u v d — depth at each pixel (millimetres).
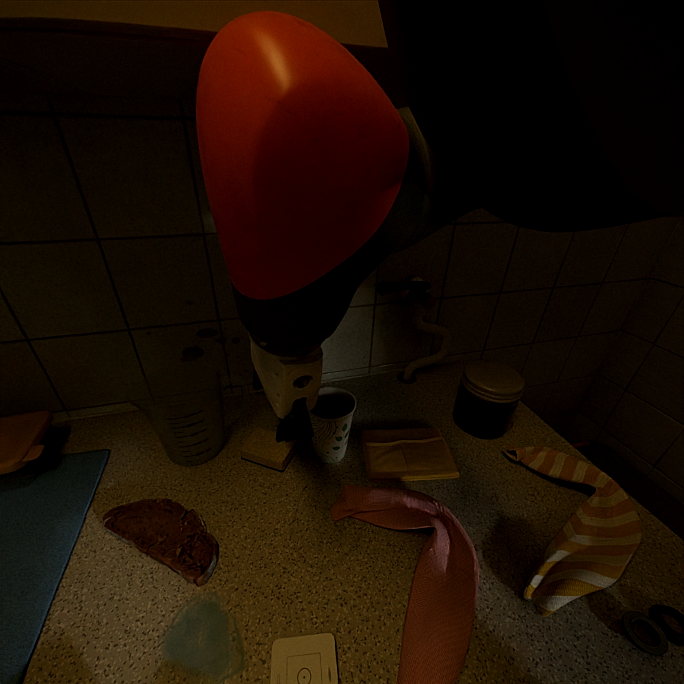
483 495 498
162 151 459
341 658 335
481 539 441
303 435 353
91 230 485
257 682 319
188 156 470
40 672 323
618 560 404
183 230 517
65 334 550
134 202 481
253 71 140
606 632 355
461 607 363
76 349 567
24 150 422
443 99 70
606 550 420
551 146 64
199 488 504
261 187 160
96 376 601
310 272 205
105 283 526
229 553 422
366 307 675
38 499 473
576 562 403
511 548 431
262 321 257
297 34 142
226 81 147
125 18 188
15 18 177
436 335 761
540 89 57
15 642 336
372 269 230
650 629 353
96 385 610
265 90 139
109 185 463
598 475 490
